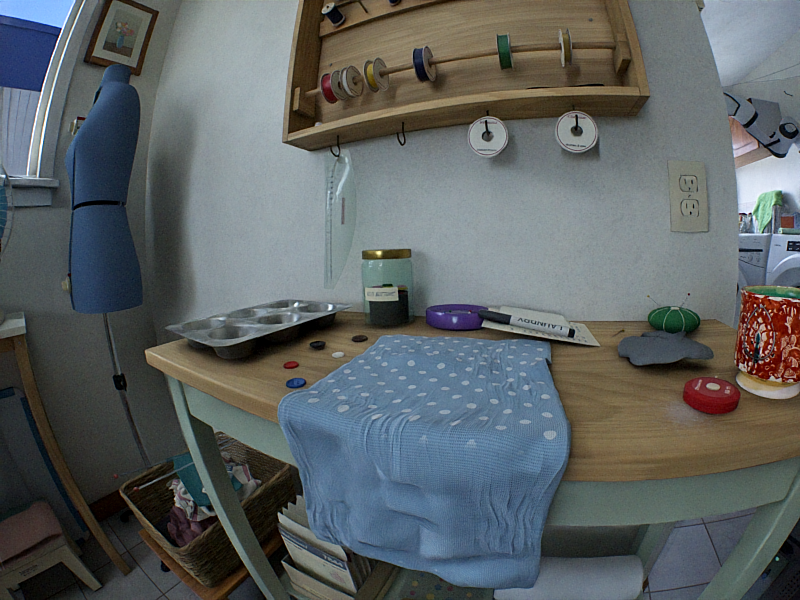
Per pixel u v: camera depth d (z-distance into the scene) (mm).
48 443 304
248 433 291
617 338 379
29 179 399
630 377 262
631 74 369
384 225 572
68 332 570
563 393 249
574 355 335
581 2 418
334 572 378
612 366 293
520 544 168
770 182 1739
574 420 205
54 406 467
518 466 163
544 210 488
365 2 537
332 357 351
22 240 409
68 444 478
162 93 819
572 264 482
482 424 194
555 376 285
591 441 177
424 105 443
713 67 367
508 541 170
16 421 300
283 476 611
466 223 527
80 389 581
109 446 636
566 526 517
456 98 428
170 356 310
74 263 470
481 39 480
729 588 138
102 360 687
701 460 139
